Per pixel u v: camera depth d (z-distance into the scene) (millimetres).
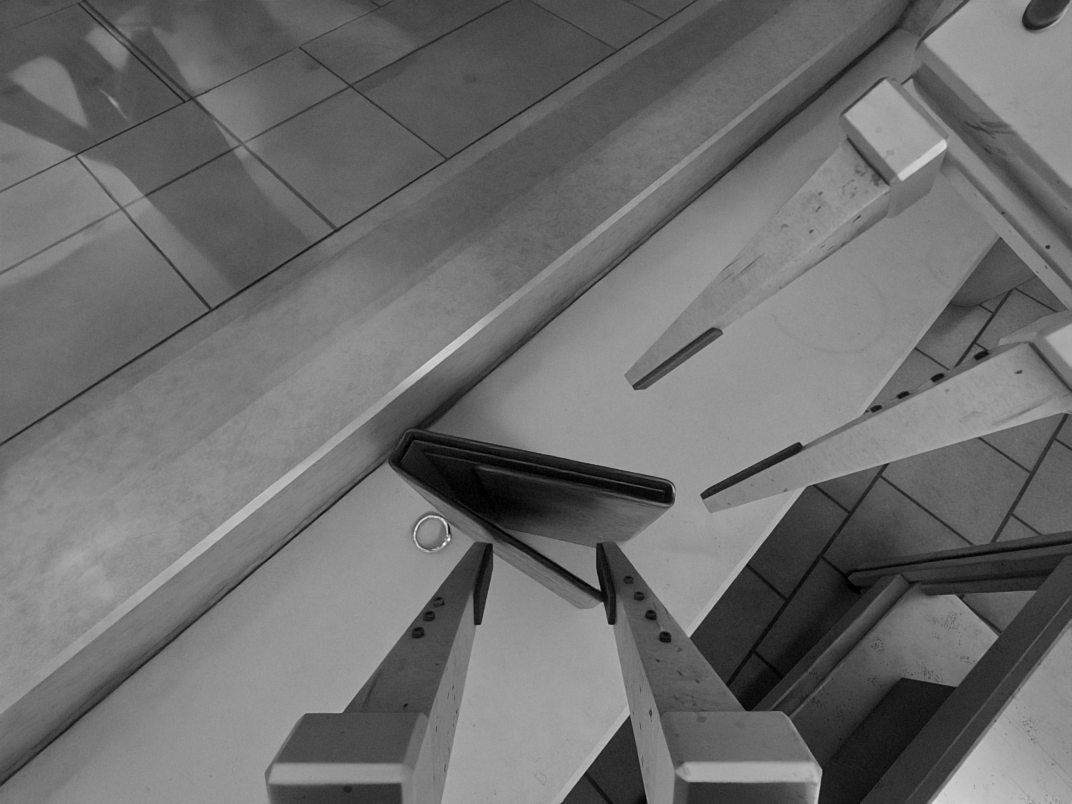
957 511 807
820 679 581
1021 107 88
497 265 260
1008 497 818
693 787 65
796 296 306
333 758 67
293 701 212
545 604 229
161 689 213
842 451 117
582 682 216
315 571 234
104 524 201
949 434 103
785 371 283
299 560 236
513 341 285
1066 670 346
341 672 217
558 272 268
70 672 188
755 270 124
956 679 572
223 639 222
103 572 193
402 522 245
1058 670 346
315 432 219
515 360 285
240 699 212
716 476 256
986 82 90
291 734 71
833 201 110
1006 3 88
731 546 241
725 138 316
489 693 214
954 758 329
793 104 371
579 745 206
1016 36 88
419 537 242
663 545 241
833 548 780
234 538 209
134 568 193
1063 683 343
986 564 510
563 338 292
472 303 249
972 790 316
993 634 603
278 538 237
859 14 364
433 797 78
